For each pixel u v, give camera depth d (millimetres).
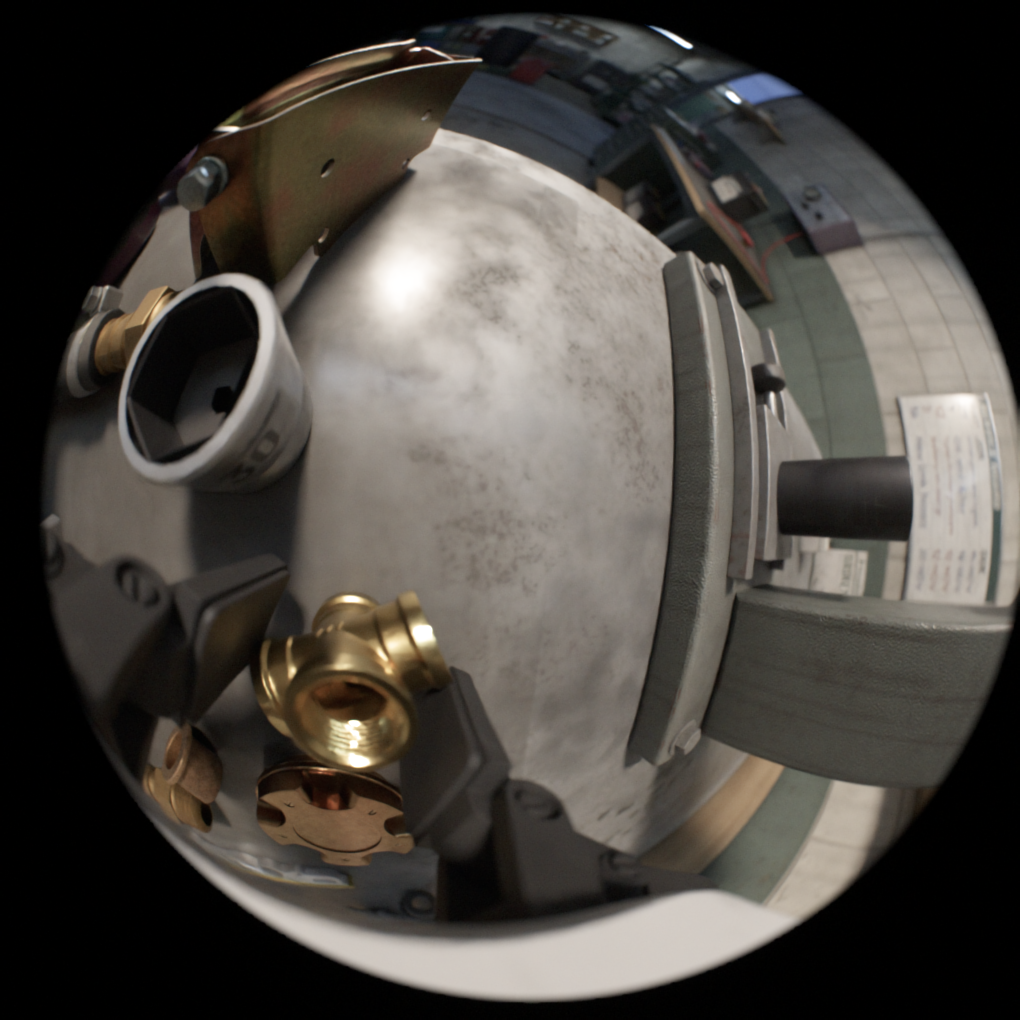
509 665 108
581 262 125
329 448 76
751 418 135
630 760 153
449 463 96
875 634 70
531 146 1101
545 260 114
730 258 942
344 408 78
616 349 135
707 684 141
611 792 147
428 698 67
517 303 107
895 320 342
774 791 264
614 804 152
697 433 142
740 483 139
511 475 108
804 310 689
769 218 679
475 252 97
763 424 137
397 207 76
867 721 55
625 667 142
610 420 132
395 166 59
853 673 74
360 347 79
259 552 65
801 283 665
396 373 86
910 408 373
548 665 117
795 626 111
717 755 253
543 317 114
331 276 70
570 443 121
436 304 91
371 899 52
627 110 1495
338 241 68
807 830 128
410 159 63
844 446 628
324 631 56
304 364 70
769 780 285
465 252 95
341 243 69
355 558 81
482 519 102
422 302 88
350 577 80
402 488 89
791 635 112
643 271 152
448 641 95
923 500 352
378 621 59
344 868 55
